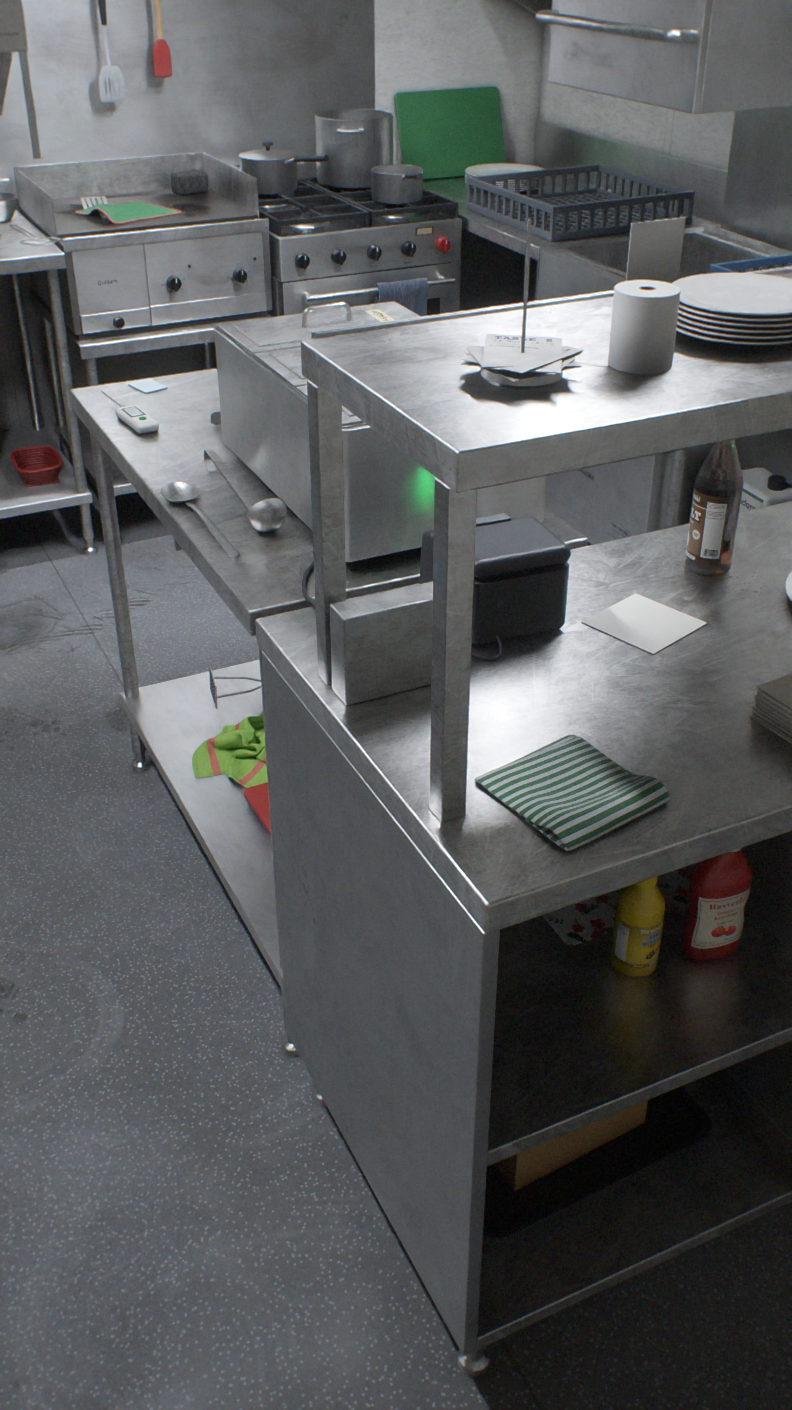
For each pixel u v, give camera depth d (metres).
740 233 3.733
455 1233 1.589
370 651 1.543
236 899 2.333
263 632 1.733
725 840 1.380
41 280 3.938
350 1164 2.086
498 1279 1.744
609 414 1.218
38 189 3.669
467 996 1.366
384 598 1.549
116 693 3.302
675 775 1.448
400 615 1.537
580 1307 1.876
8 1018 2.355
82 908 2.608
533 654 1.675
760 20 2.893
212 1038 2.314
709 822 1.375
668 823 1.373
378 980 1.632
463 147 4.500
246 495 2.068
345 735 1.527
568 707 1.567
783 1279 1.914
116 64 3.955
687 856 1.365
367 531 1.853
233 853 2.439
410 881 1.442
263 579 1.856
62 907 2.610
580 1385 1.779
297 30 4.137
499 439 1.163
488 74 4.483
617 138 4.264
